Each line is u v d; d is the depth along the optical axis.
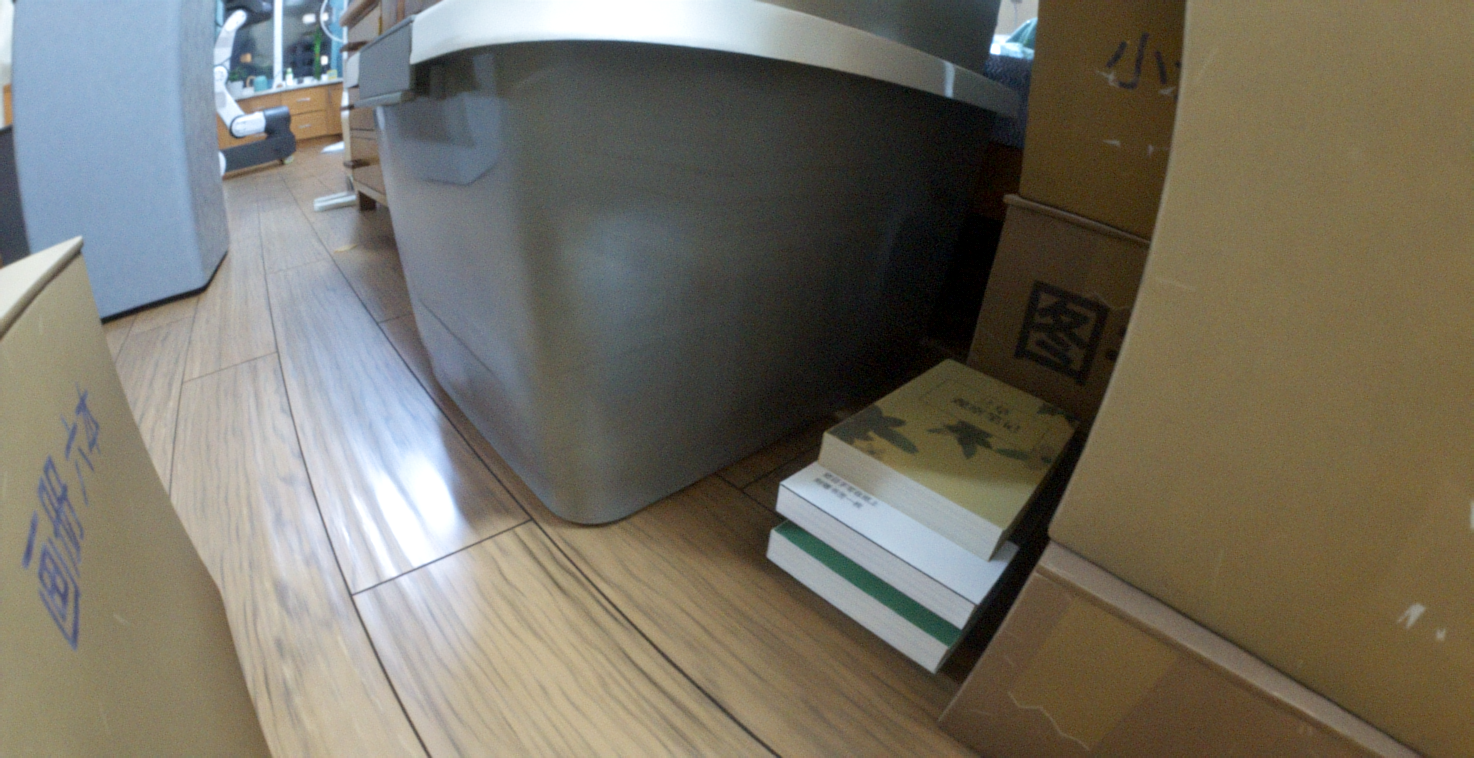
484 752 0.212
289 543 0.305
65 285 0.123
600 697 0.248
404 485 0.373
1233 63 0.094
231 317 0.625
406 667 0.246
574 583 0.313
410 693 0.233
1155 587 0.153
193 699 0.129
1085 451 0.169
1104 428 0.160
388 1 0.730
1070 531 0.178
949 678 0.260
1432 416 0.065
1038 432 0.301
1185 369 0.134
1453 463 0.058
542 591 0.305
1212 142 0.108
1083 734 0.171
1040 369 0.353
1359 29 0.056
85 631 0.075
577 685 0.253
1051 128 0.298
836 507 0.272
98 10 0.377
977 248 1.140
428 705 0.229
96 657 0.075
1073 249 0.312
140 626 0.115
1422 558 0.067
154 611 0.134
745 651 0.279
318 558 0.300
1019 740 0.196
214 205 0.802
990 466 0.270
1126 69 0.246
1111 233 0.288
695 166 0.395
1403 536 0.074
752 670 0.268
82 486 0.108
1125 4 0.227
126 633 0.101
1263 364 0.113
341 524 0.329
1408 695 0.062
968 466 0.270
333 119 3.778
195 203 0.664
